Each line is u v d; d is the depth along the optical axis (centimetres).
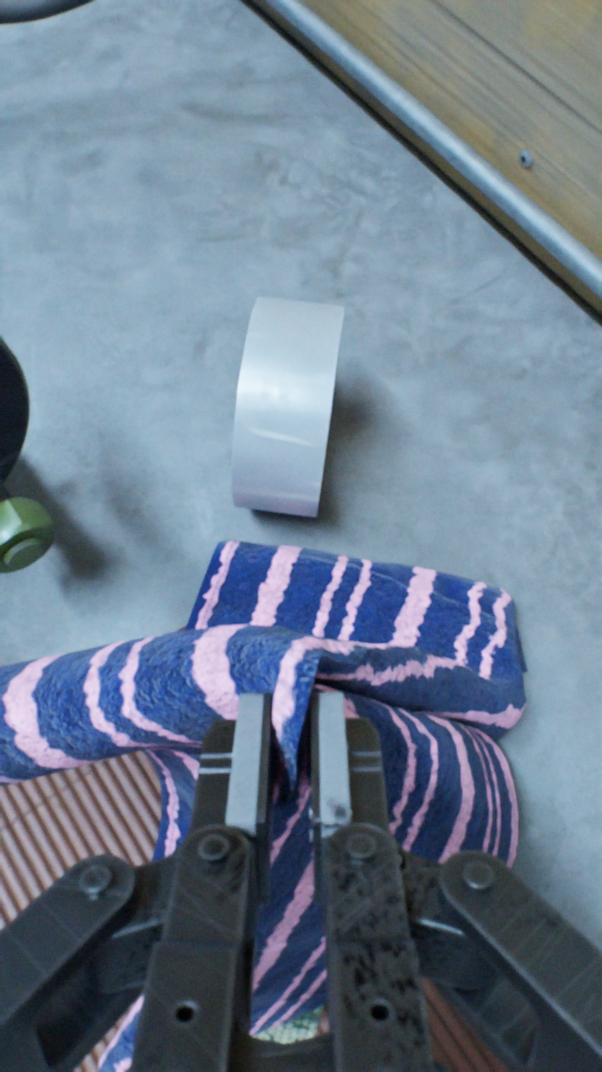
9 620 36.2
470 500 40.0
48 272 45.1
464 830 25.3
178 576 37.5
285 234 47.2
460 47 43.3
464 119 46.0
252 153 50.0
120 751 21.4
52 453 40.1
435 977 13.4
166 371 42.5
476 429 41.8
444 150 45.7
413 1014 10.5
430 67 46.0
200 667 18.5
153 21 55.4
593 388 43.3
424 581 35.8
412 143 50.8
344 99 52.7
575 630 37.2
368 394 42.5
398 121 50.8
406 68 47.6
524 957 11.7
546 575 38.4
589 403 42.9
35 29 54.5
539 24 38.5
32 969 11.7
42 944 12.0
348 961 11.2
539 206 43.4
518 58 40.6
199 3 56.6
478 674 30.1
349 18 49.3
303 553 36.6
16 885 31.1
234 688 17.9
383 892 12.7
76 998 13.3
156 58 53.7
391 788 21.3
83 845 31.9
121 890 12.8
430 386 42.9
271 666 17.4
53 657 22.5
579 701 35.8
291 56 54.4
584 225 42.9
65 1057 12.4
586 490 40.5
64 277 45.0
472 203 49.0
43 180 48.2
